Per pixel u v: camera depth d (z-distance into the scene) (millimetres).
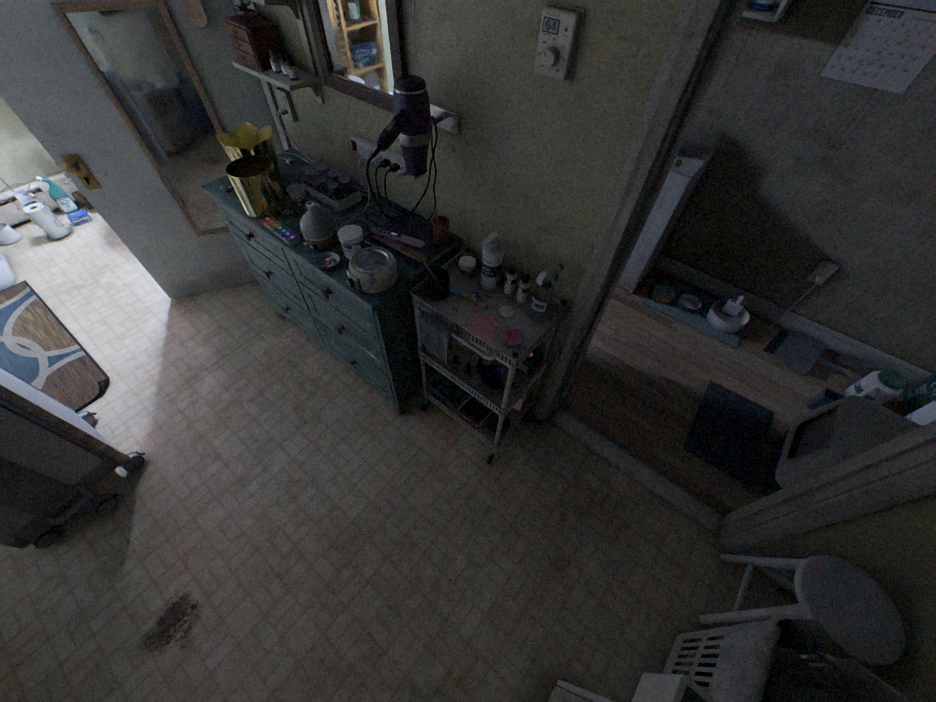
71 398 1879
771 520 1293
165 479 1661
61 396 1885
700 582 1462
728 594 1440
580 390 1973
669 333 2217
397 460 1731
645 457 1761
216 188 1586
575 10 768
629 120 835
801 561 1169
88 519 1558
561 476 1700
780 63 1622
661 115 780
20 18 1315
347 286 1249
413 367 1664
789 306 2173
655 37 722
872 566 1141
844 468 1085
